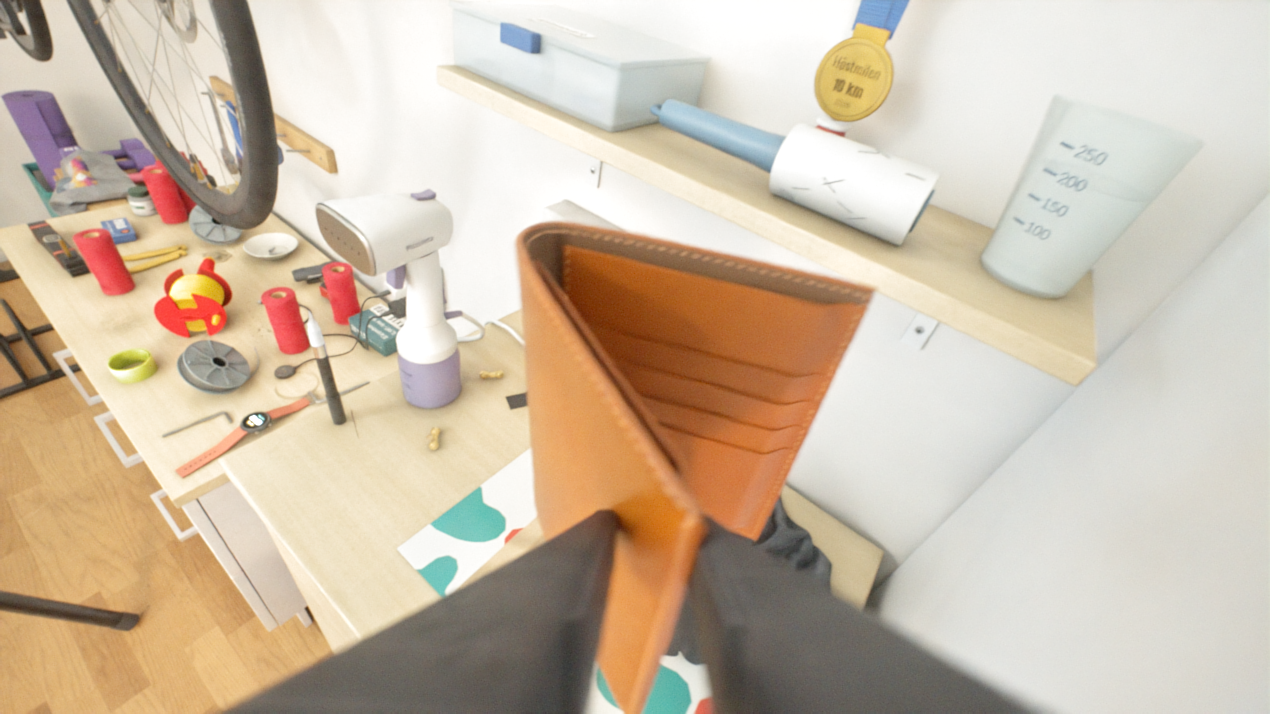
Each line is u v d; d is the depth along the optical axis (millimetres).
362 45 839
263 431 848
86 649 1039
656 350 161
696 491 197
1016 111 382
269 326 1035
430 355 597
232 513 836
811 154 346
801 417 167
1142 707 187
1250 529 188
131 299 1023
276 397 905
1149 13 322
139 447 786
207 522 809
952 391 500
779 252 548
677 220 610
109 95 1863
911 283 319
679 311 150
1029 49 363
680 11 503
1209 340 283
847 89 398
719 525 100
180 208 1234
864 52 381
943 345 487
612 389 98
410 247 491
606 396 99
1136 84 339
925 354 500
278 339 962
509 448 627
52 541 1179
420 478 574
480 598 55
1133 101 343
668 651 478
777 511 601
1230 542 193
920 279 321
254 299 1088
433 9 706
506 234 820
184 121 1545
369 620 456
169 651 1063
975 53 382
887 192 327
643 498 96
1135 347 364
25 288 1767
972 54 384
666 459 98
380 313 1064
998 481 465
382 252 458
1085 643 236
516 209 779
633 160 406
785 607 55
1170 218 356
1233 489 207
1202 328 297
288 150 1039
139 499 1291
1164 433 273
